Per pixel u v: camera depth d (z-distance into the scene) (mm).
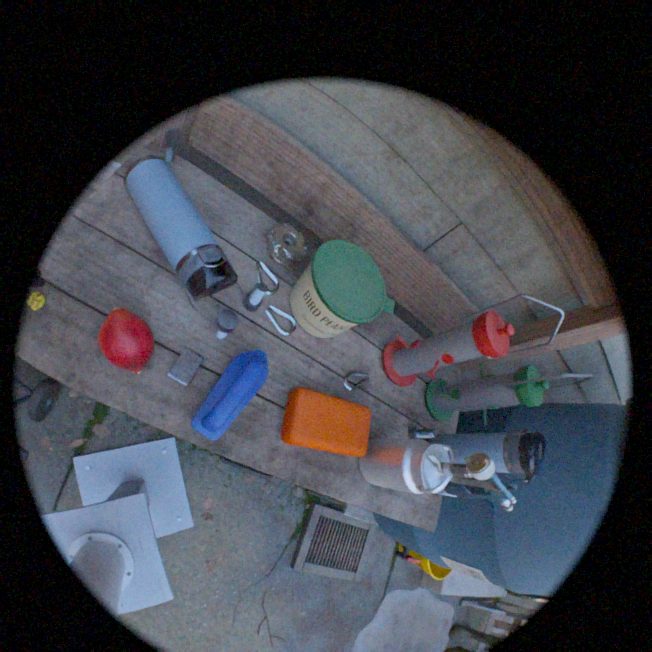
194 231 360
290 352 510
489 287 626
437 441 614
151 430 1066
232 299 468
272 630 1161
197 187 463
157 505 1022
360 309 458
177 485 1074
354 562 1407
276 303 511
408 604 1592
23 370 839
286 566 1256
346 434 485
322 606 1310
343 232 557
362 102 372
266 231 525
